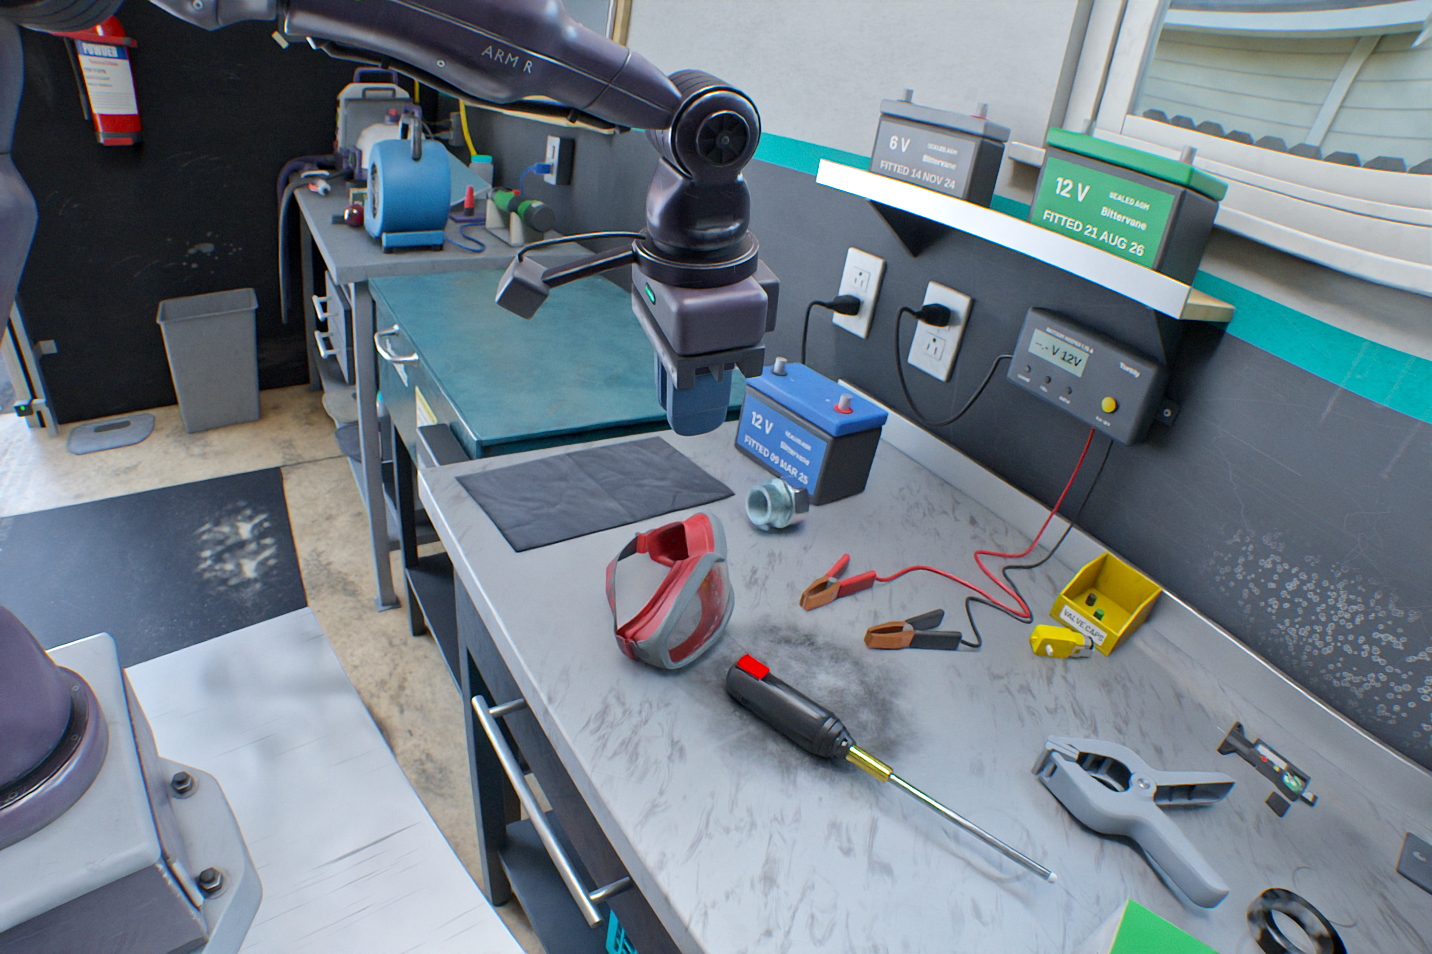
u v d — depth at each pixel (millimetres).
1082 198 565
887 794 477
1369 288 472
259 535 1950
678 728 504
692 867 411
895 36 826
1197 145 592
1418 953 387
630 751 481
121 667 431
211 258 2349
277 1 221
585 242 1660
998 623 666
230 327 2269
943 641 614
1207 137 581
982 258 810
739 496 795
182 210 2193
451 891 503
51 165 1873
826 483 788
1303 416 537
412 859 519
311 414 2626
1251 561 602
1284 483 563
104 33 1690
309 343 2690
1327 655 544
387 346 1256
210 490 2092
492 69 267
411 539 1594
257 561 1853
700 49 1162
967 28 737
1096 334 677
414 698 1573
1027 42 680
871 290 961
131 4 1787
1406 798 490
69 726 332
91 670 395
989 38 718
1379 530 496
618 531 703
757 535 734
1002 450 843
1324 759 542
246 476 2194
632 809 441
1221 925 393
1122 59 629
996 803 479
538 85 286
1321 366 516
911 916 396
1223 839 458
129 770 345
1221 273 577
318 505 2135
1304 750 550
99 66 1719
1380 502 492
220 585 1741
